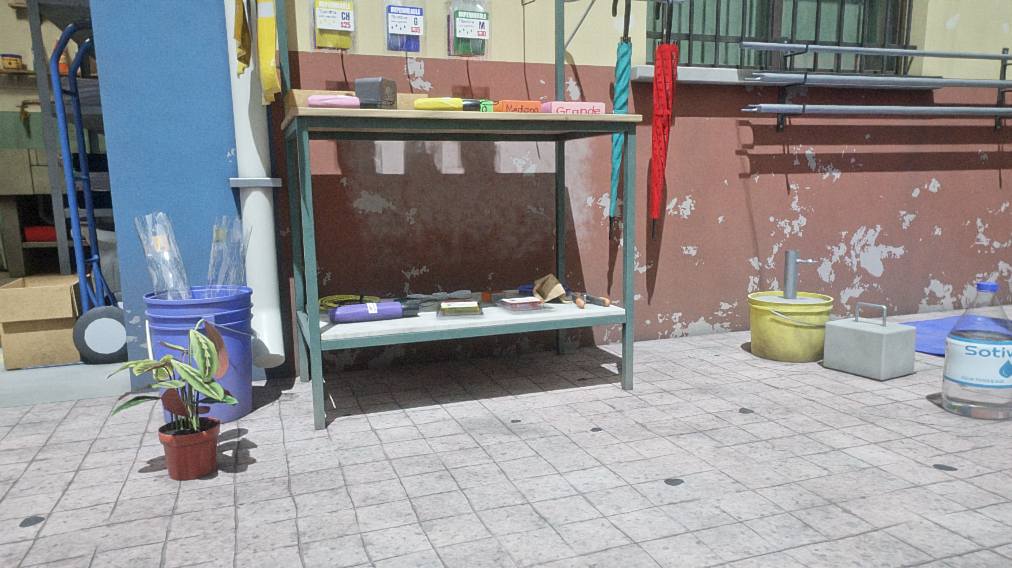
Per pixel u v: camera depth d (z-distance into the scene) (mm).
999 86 3048
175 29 2050
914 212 3109
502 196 2455
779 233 2881
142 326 2125
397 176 2321
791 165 2854
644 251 2678
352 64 2226
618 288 2662
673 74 2391
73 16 2899
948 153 3128
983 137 3183
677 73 2566
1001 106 3186
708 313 2816
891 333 2137
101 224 3173
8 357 2438
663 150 2461
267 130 2098
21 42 5249
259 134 2065
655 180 2494
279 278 2239
